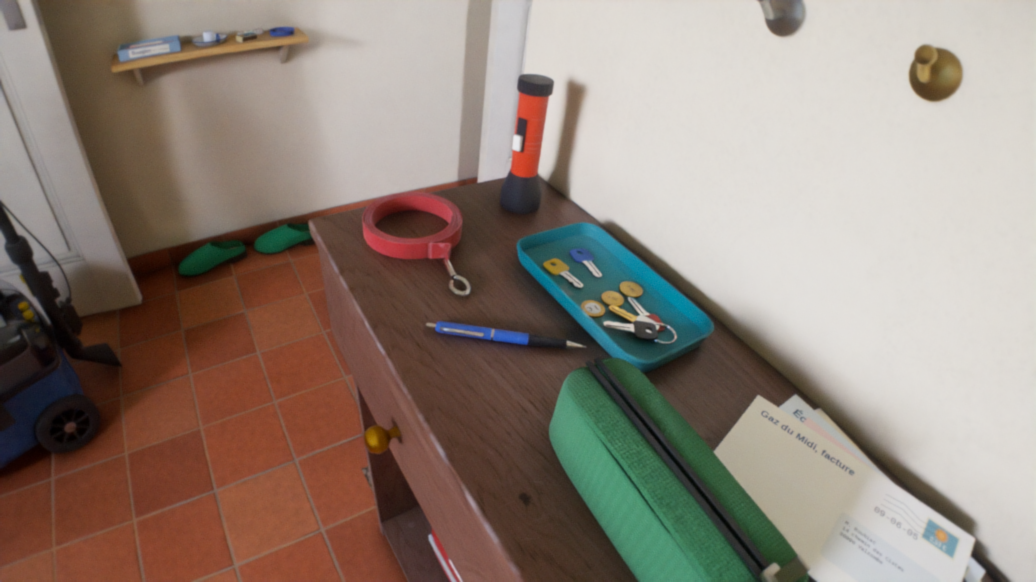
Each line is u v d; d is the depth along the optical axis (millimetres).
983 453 309
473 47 1857
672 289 499
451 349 438
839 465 354
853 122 337
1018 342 275
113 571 943
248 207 1773
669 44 456
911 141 305
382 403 519
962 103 268
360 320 464
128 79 1301
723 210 465
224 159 1619
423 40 1739
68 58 1170
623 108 534
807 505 333
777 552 245
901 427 365
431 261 528
